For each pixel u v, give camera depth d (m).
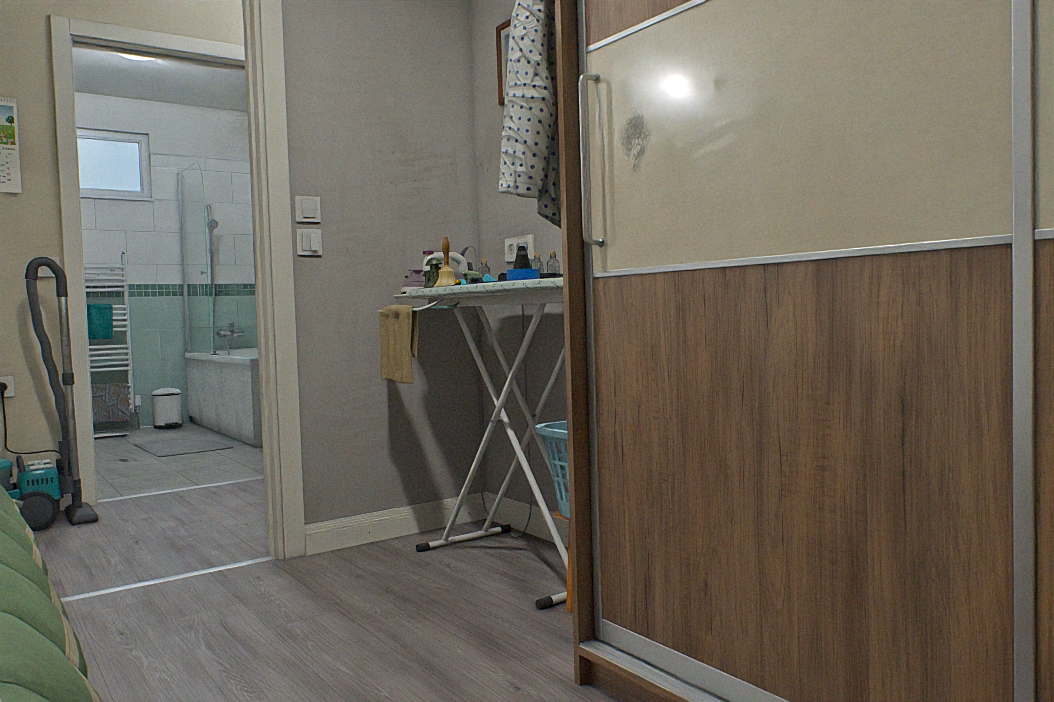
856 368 1.192
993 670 1.054
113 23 3.573
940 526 1.102
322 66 2.720
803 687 1.297
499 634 1.989
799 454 1.281
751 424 1.355
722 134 1.373
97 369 5.909
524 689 1.695
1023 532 0.982
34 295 3.218
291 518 2.673
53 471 3.204
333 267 2.756
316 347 2.726
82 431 3.520
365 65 2.811
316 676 1.787
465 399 3.073
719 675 1.438
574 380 1.677
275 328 2.632
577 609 1.694
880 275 1.154
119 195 6.107
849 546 1.217
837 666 1.244
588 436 1.702
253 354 6.567
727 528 1.409
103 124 5.991
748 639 1.384
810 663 1.284
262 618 2.145
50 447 3.462
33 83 3.401
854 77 1.171
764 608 1.353
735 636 1.407
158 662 1.887
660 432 1.531
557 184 1.705
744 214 1.344
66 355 3.285
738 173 1.350
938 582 1.108
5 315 3.359
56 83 3.439
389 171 2.871
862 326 1.181
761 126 1.307
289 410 2.663
